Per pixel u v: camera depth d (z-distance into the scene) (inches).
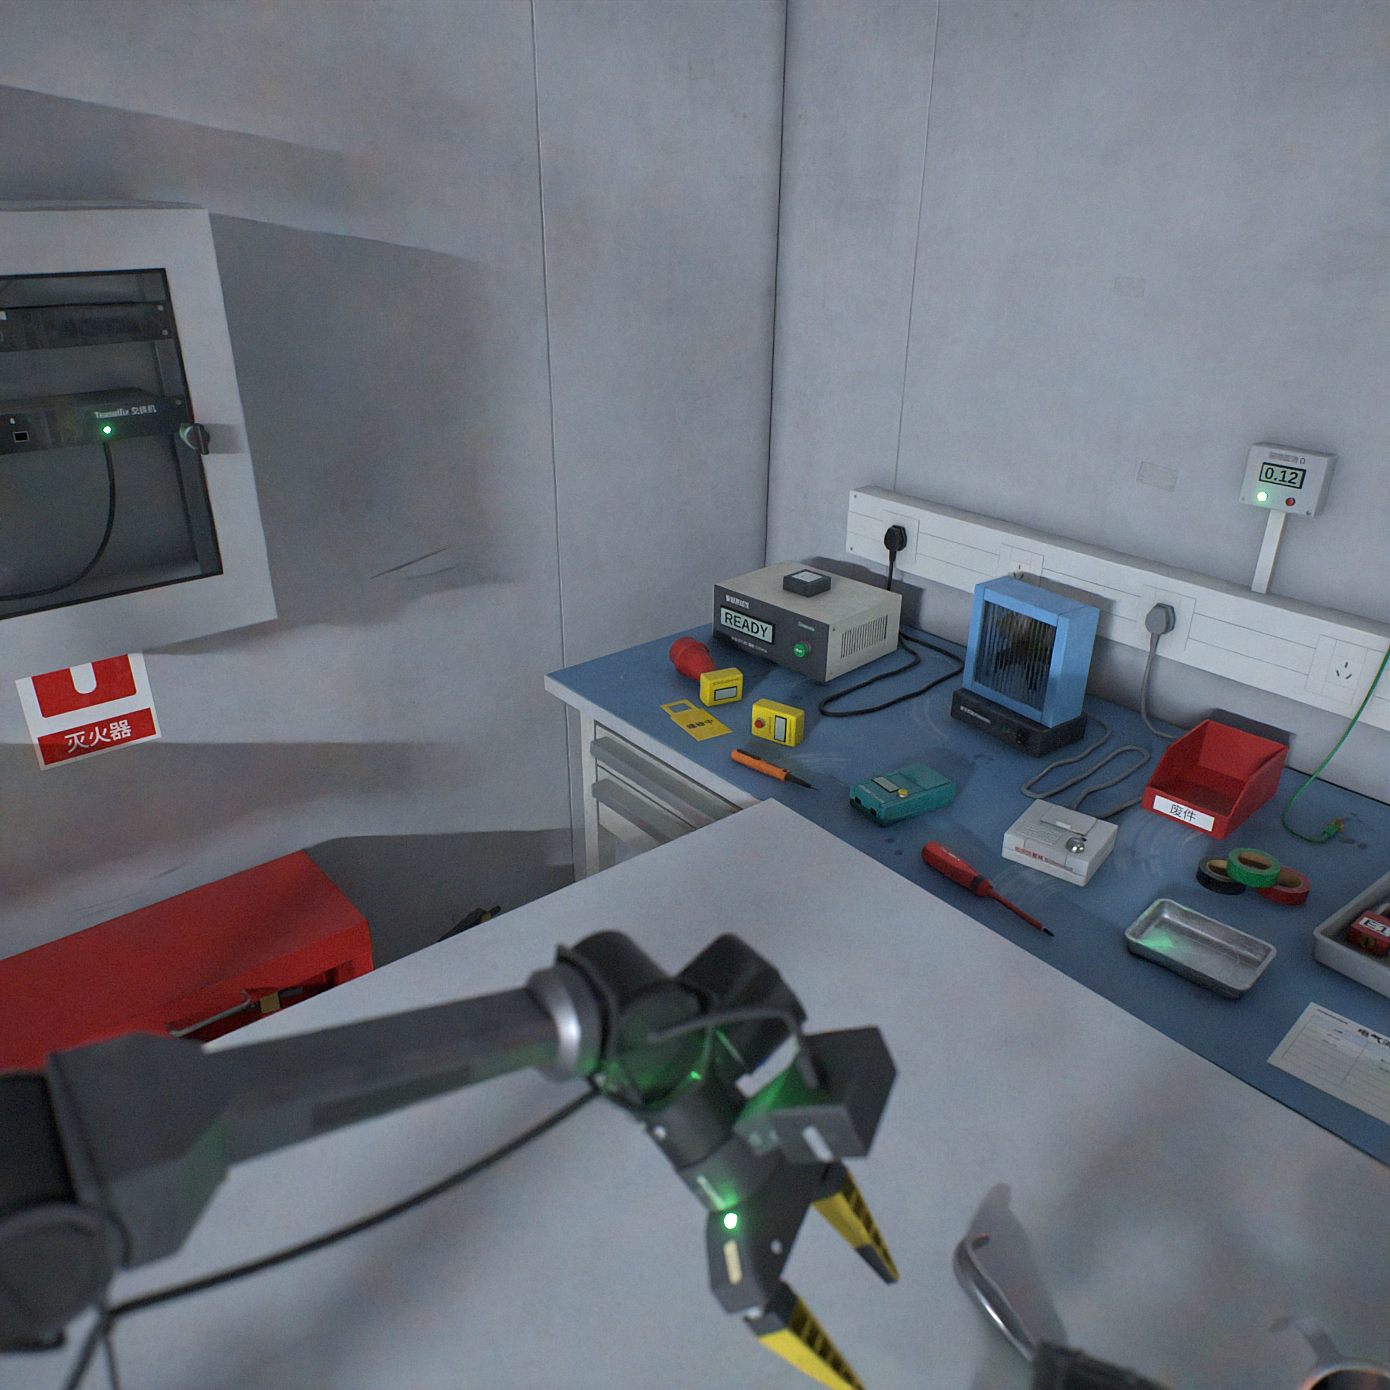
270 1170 33.73
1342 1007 43.64
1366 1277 30.67
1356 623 55.65
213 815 66.73
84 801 61.40
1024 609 60.98
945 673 72.54
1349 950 44.71
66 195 51.29
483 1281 30.40
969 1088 36.92
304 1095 17.35
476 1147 34.57
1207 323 58.42
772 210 78.83
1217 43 54.33
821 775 60.18
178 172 53.93
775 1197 23.49
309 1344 28.74
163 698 62.31
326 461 63.76
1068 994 41.17
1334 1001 43.96
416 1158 34.17
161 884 66.07
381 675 71.00
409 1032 19.12
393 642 70.74
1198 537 62.05
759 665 73.54
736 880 47.67
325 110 57.30
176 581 50.16
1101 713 67.30
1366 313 52.63
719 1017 21.44
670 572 84.43
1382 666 54.16
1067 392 65.77
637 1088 20.54
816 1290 30.21
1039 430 67.93
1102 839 51.99
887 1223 32.15
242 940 61.46
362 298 61.89
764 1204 23.17
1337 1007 43.64
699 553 85.75
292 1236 31.65
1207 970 45.56
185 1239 16.12
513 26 62.19
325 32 56.04
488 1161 19.72
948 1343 28.87
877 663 73.96
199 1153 15.94
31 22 48.31
